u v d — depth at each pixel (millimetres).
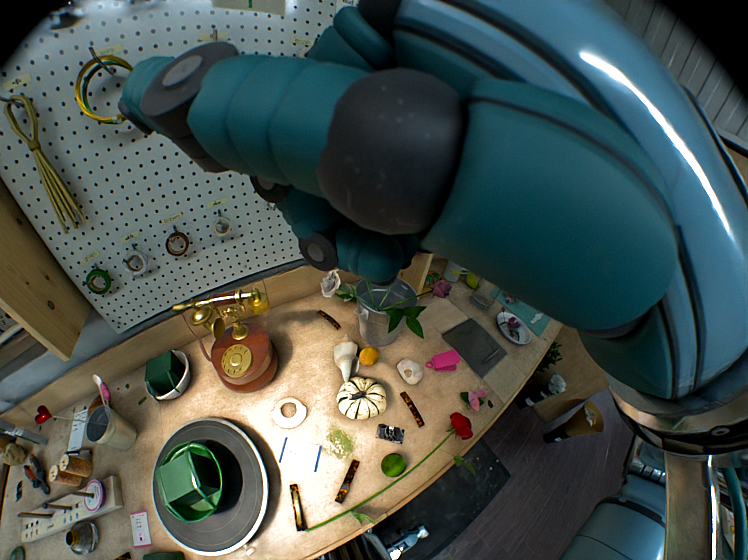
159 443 359
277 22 119
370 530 762
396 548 706
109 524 195
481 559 798
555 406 1285
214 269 456
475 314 764
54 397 263
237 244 451
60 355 172
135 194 219
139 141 161
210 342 569
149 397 424
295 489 363
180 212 309
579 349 1019
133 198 221
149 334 439
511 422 1412
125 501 245
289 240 531
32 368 194
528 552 778
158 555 189
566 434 1092
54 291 165
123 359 412
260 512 298
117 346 379
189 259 394
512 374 601
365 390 459
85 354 323
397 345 631
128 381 434
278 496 353
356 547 588
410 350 624
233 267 487
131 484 275
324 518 338
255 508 300
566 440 1294
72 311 213
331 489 378
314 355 582
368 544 616
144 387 437
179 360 471
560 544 763
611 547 81
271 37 139
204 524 255
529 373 610
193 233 360
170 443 336
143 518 238
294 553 283
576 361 1058
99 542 158
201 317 399
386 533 928
